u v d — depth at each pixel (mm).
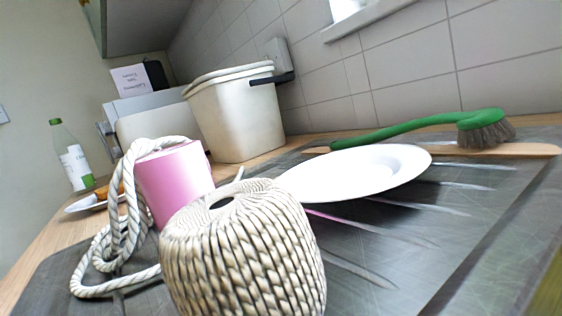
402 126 353
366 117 556
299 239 119
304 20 599
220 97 568
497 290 122
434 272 151
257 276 104
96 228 433
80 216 560
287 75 626
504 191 207
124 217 408
